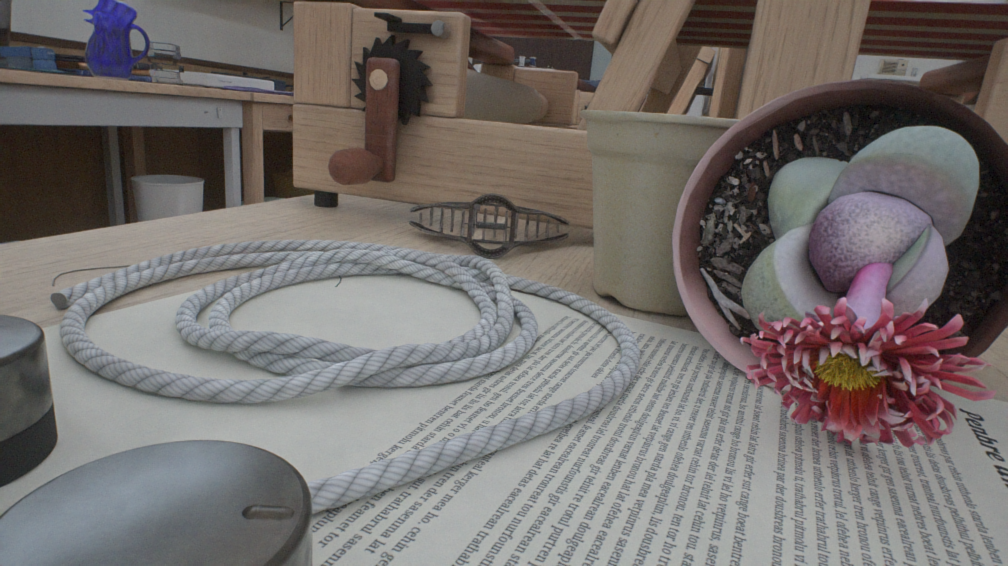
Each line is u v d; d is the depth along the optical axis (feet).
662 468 0.475
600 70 10.515
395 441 0.478
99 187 8.065
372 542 0.365
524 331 0.690
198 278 0.843
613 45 1.264
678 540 0.393
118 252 0.934
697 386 0.635
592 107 1.297
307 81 1.413
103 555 0.222
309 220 1.312
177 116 6.327
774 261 0.607
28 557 0.219
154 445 0.296
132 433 0.456
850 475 0.490
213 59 9.560
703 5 1.447
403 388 0.569
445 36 1.273
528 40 10.731
